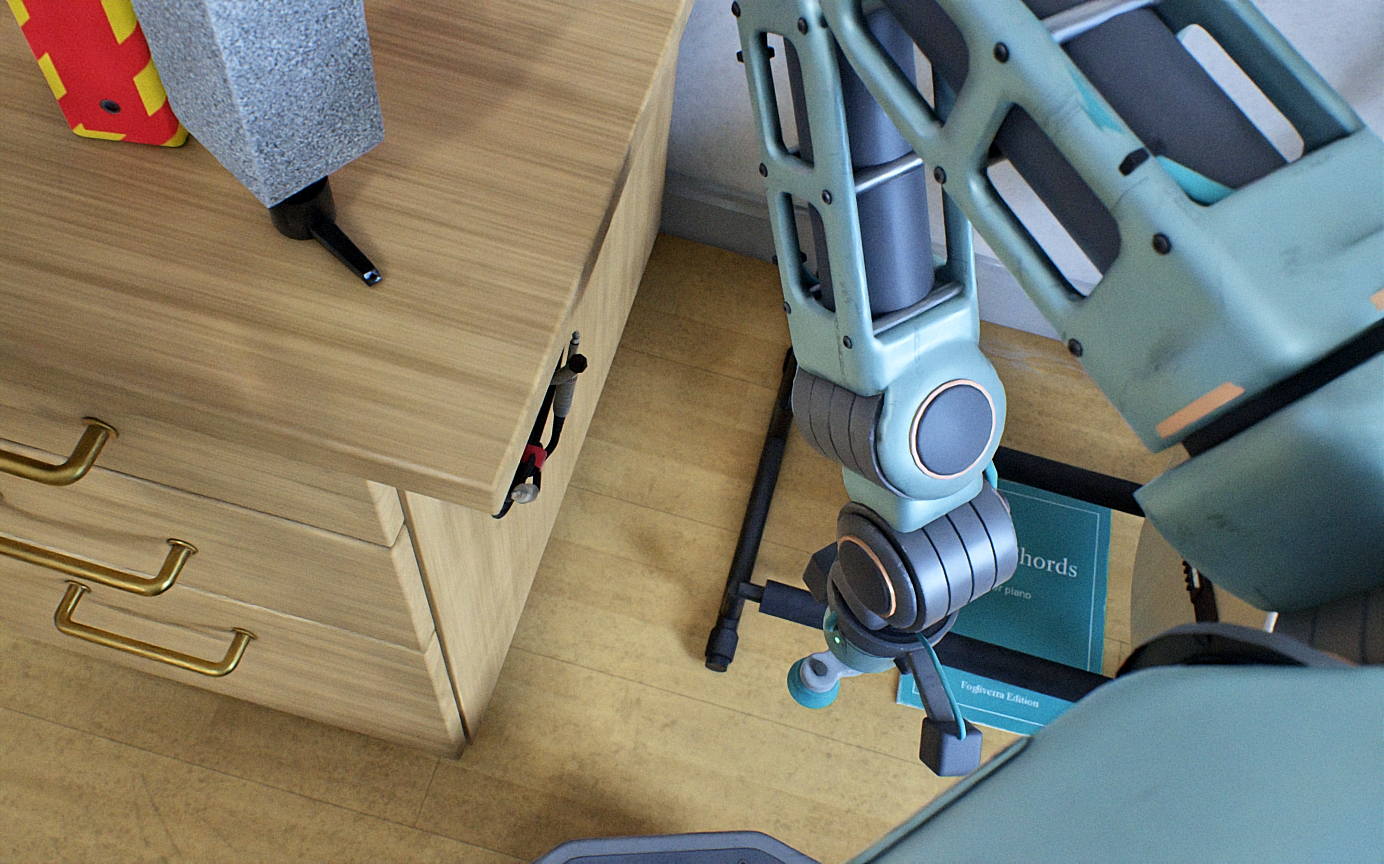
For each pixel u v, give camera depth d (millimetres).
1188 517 342
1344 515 299
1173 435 338
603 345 1237
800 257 521
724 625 1258
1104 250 352
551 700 1226
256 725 1186
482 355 551
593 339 1158
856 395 526
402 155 600
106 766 1155
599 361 1240
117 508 725
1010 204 1345
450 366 547
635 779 1198
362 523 644
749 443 1390
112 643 879
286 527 679
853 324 494
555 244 585
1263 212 310
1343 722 224
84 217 564
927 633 635
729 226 1475
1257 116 1163
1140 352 341
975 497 568
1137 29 347
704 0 1213
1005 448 1302
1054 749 243
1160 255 319
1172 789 224
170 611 898
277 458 597
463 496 533
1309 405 289
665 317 1460
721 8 1215
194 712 1186
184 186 578
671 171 1438
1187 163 332
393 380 540
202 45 426
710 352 1443
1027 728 1259
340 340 547
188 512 699
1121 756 235
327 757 1179
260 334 545
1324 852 207
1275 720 230
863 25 399
